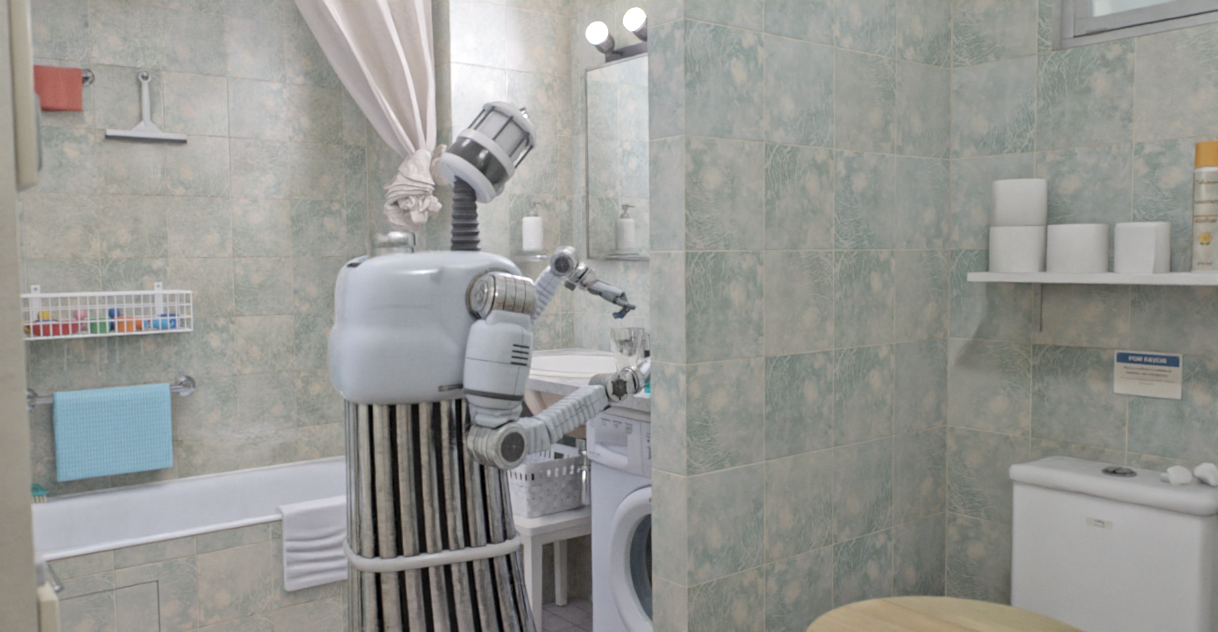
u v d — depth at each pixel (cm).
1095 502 182.0
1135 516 176.4
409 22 303.5
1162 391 189.0
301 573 285.5
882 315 210.3
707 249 177.3
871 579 212.1
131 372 317.4
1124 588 178.6
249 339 340.4
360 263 192.2
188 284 327.1
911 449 219.1
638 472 234.5
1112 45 193.6
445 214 317.5
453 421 194.5
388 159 349.4
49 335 290.1
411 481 191.6
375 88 292.1
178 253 324.7
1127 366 194.0
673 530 180.1
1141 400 192.6
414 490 192.1
